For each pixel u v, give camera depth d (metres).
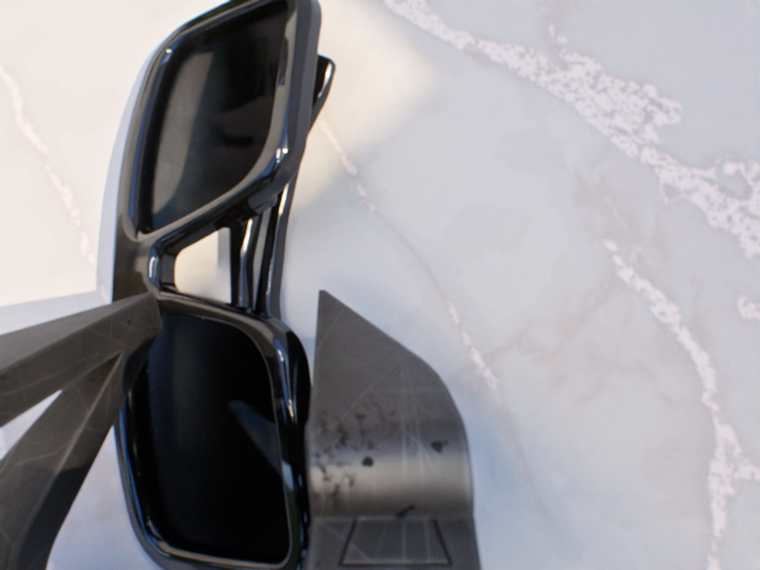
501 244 0.178
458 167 0.182
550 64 0.189
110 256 0.172
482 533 0.164
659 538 0.167
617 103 0.188
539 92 0.187
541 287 0.177
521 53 0.189
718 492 0.170
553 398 0.172
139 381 0.154
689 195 0.184
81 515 0.160
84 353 0.116
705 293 0.179
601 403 0.172
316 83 0.167
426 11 0.190
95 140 0.177
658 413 0.172
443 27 0.189
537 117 0.186
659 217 0.182
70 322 0.119
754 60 0.193
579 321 0.176
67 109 0.178
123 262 0.155
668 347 0.176
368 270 0.175
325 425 0.073
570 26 0.192
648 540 0.166
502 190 0.181
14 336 0.109
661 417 0.172
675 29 0.193
